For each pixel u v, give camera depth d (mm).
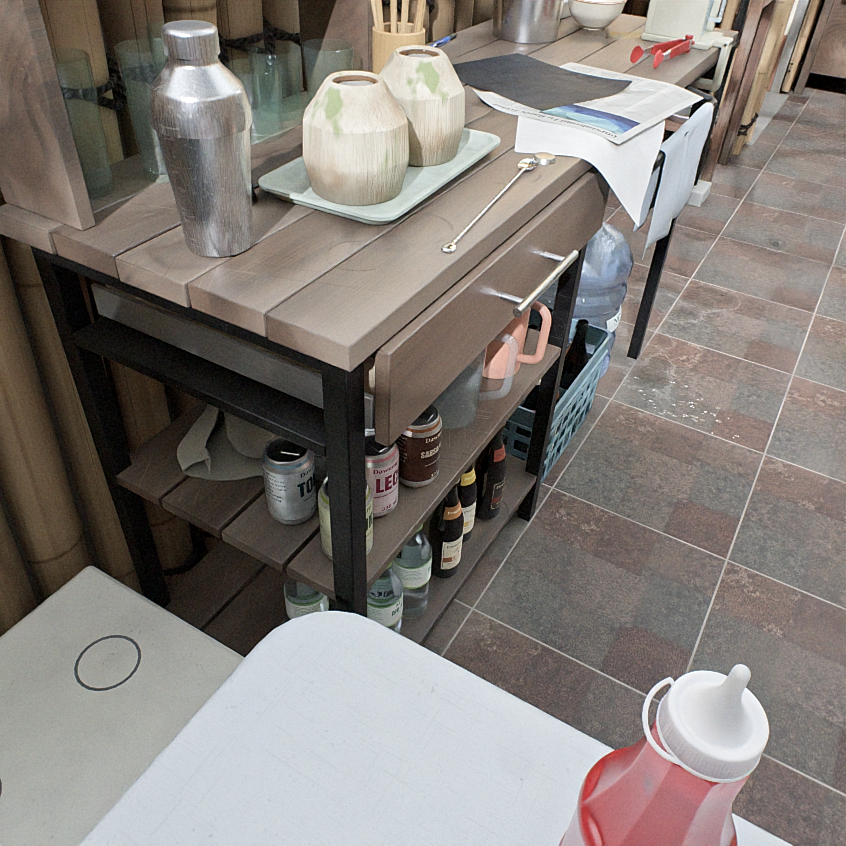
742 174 3296
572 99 1187
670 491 1735
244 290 697
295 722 490
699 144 1393
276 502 960
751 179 3255
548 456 1671
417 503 1035
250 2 1047
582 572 1540
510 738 487
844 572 1568
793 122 3893
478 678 522
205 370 853
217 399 816
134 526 1125
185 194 696
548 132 1063
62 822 793
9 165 778
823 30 4074
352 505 799
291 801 451
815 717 1312
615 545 1600
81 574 1042
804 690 1351
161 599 1251
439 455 1041
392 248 773
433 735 487
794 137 3709
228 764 467
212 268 730
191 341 837
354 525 822
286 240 779
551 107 1147
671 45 1432
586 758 479
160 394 1175
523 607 1467
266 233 790
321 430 780
